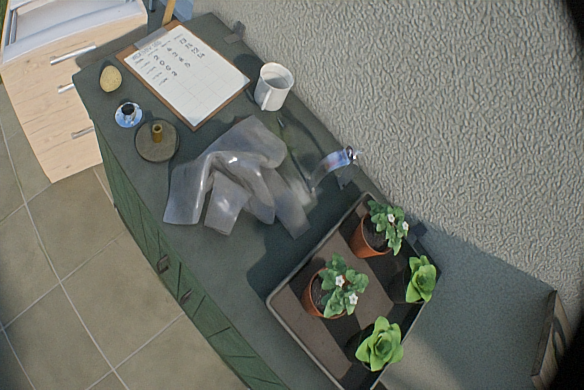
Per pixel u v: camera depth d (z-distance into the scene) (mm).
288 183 724
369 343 498
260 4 784
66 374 1056
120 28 980
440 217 677
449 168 604
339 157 646
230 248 621
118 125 670
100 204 1477
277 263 633
